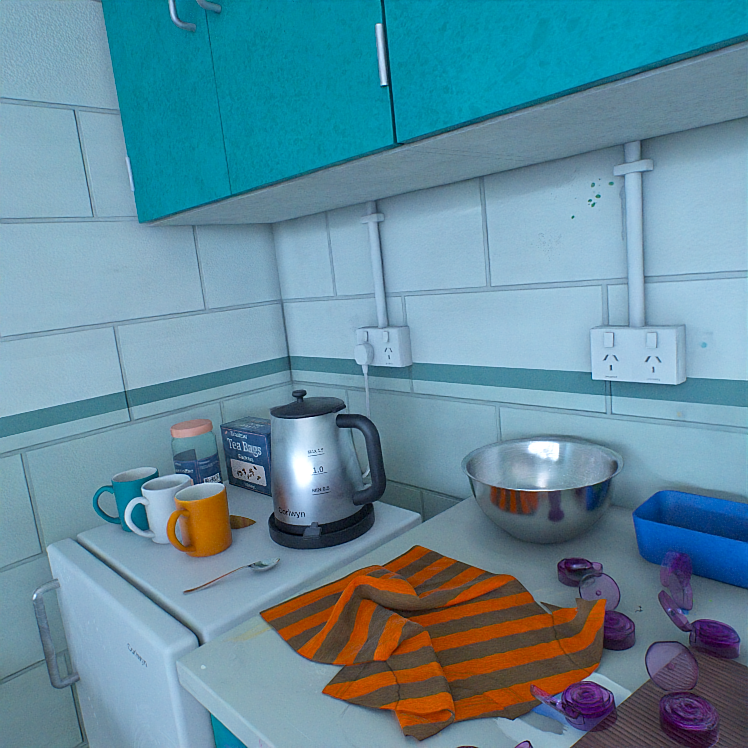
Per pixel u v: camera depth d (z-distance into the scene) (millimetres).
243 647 652
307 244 1319
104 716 971
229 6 801
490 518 817
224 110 857
